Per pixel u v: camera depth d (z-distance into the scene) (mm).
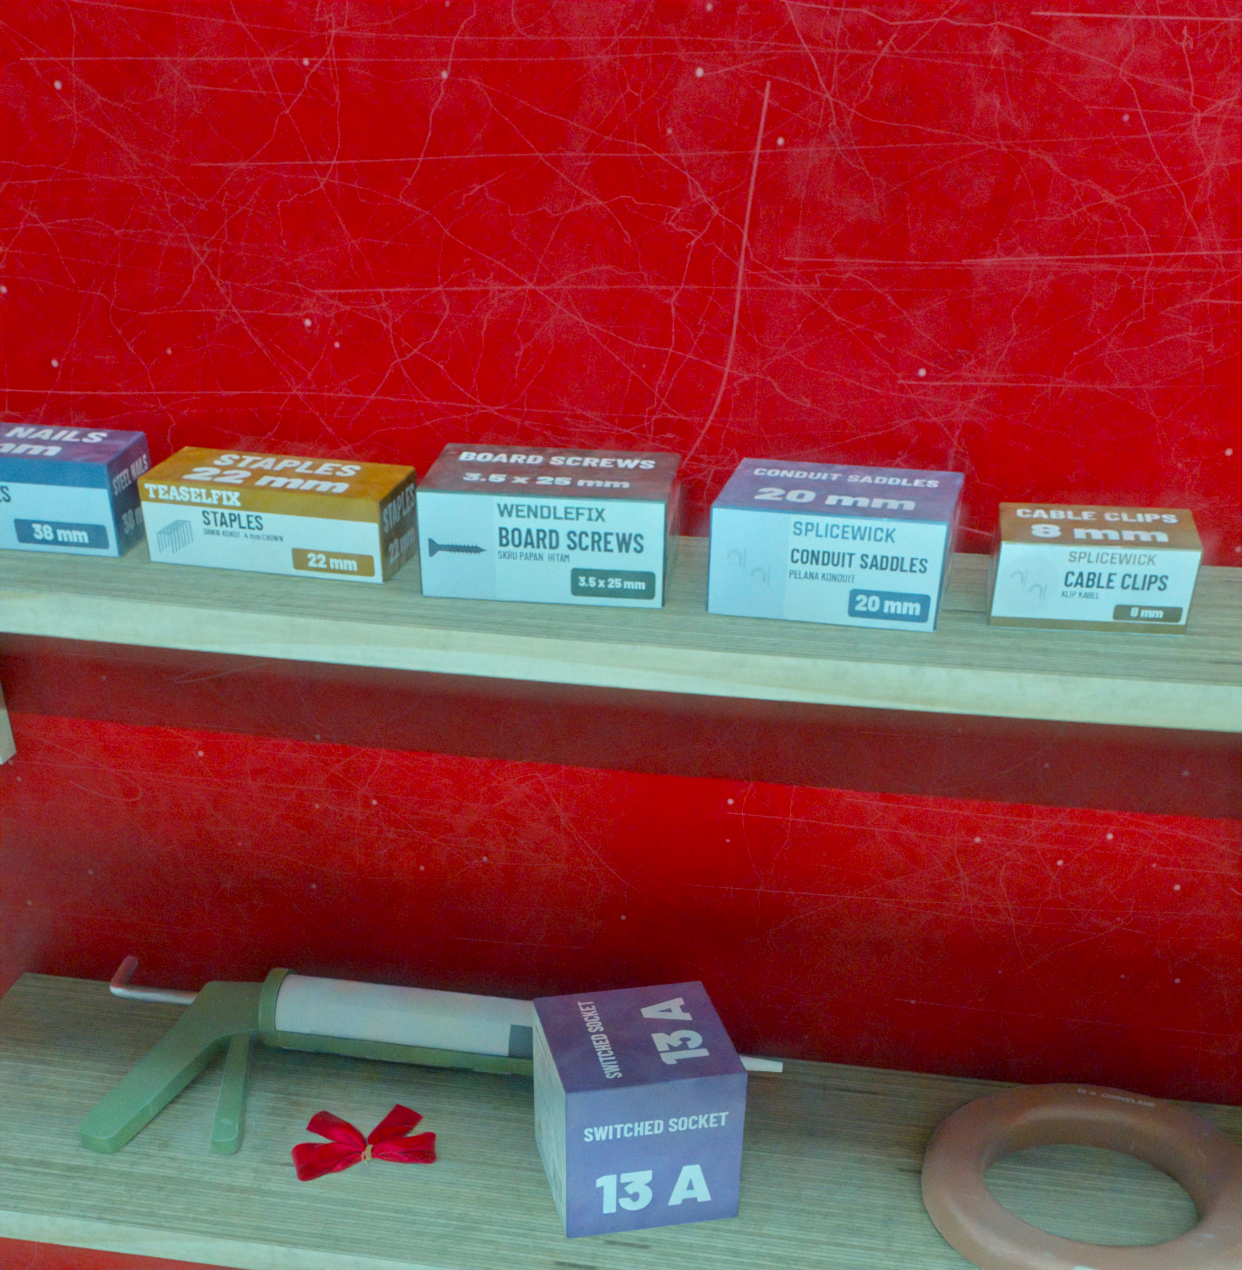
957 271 846
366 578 876
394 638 840
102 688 1065
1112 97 795
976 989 1073
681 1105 935
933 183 827
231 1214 994
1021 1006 1074
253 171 880
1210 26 774
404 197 873
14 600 867
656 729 1011
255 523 872
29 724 1090
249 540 878
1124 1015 1064
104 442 903
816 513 809
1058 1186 1019
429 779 1059
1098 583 812
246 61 853
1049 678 791
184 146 880
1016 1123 1032
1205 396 858
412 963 1141
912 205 834
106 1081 1100
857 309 863
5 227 920
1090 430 876
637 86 827
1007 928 1044
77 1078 1103
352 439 947
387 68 843
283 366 932
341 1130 1042
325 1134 1045
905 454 898
